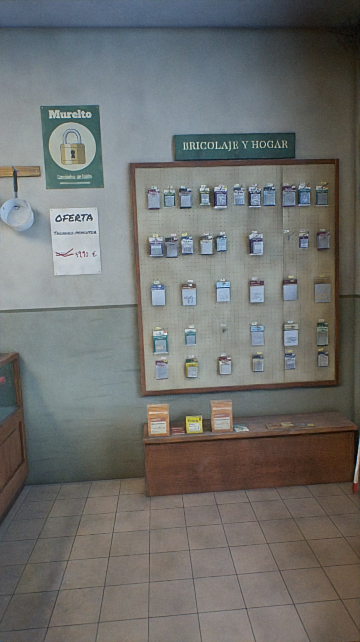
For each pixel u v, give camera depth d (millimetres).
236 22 2561
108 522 2371
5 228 2650
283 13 2492
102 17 2460
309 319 2827
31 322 2726
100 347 2777
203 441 2615
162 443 2597
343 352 2902
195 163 2653
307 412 2932
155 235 2692
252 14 2489
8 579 1944
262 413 2909
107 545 2165
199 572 1939
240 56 2639
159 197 2645
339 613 1674
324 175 2728
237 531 2239
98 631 1634
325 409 2939
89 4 2341
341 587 1811
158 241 2652
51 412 2801
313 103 2703
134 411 2841
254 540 2157
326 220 2761
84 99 2600
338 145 2744
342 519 2309
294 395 2911
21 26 2515
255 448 2645
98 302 2743
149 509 2488
